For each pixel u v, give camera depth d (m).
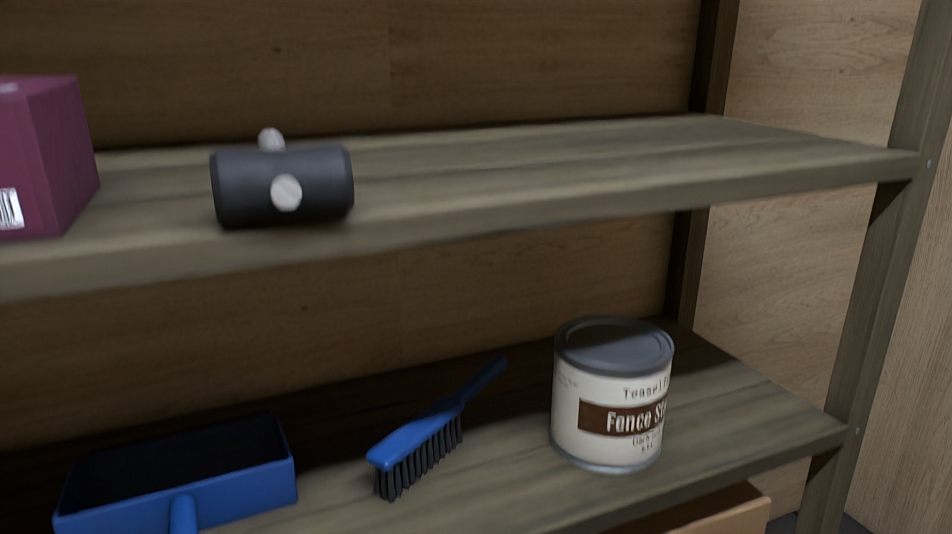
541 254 1.121
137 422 0.928
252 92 0.841
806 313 1.489
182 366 0.927
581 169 0.683
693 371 1.070
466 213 0.550
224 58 0.814
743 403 0.982
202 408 0.961
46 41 0.733
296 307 0.968
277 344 0.976
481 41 0.945
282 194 0.460
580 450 0.833
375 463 0.753
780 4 1.150
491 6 0.933
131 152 0.752
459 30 0.926
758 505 0.946
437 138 0.853
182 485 0.796
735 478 0.853
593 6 1.000
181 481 0.803
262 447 0.867
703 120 1.021
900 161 0.768
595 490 0.798
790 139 0.864
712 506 0.941
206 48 0.802
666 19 1.063
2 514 0.754
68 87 0.530
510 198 0.571
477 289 1.091
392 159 0.725
